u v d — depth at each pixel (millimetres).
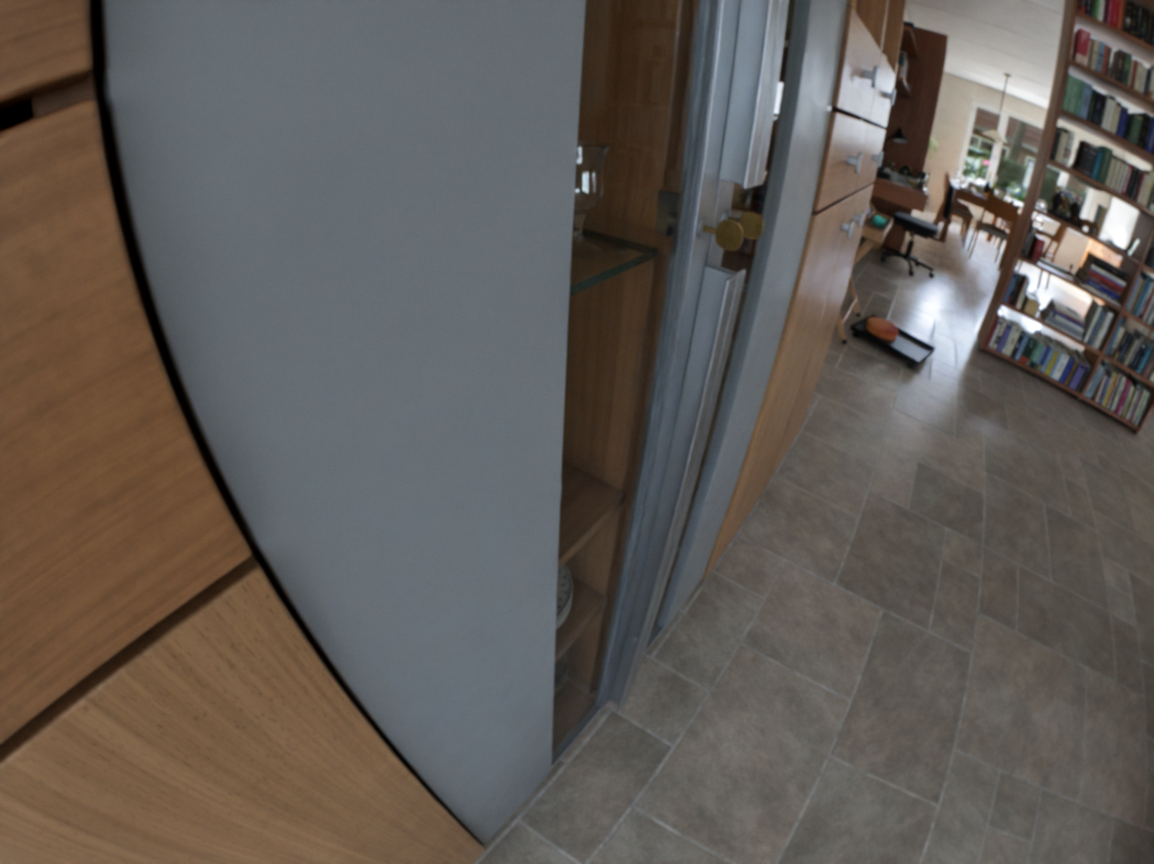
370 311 184
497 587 363
